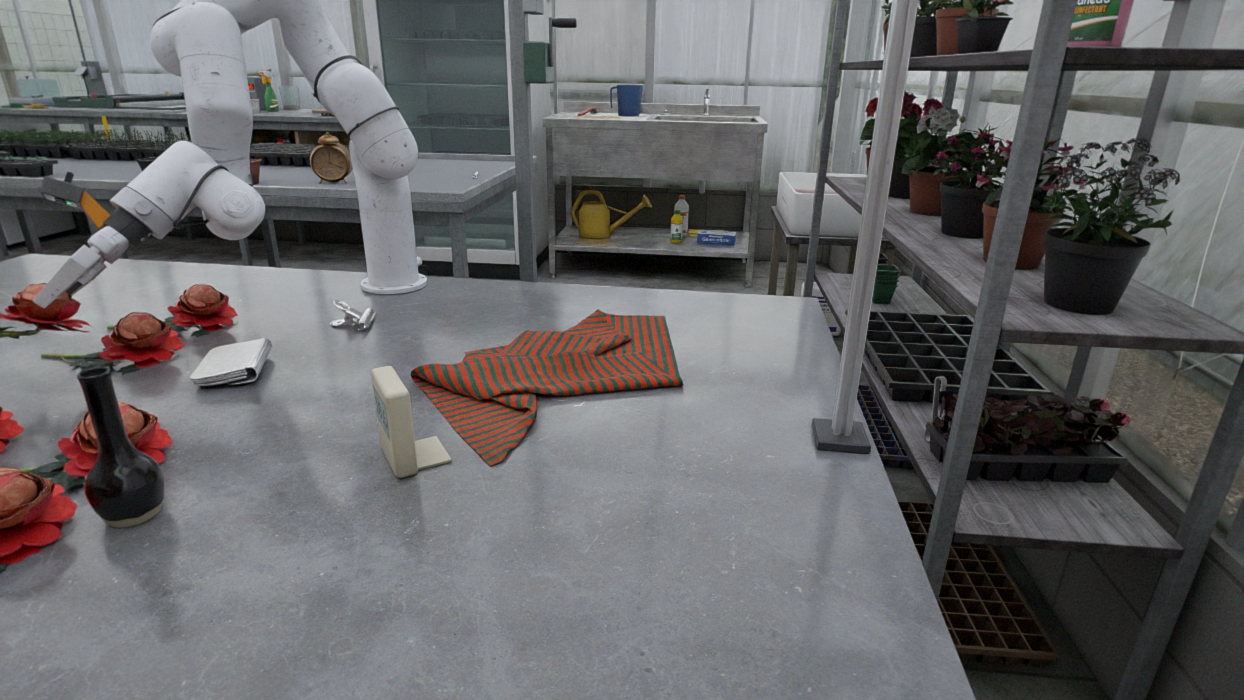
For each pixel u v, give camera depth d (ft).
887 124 2.234
